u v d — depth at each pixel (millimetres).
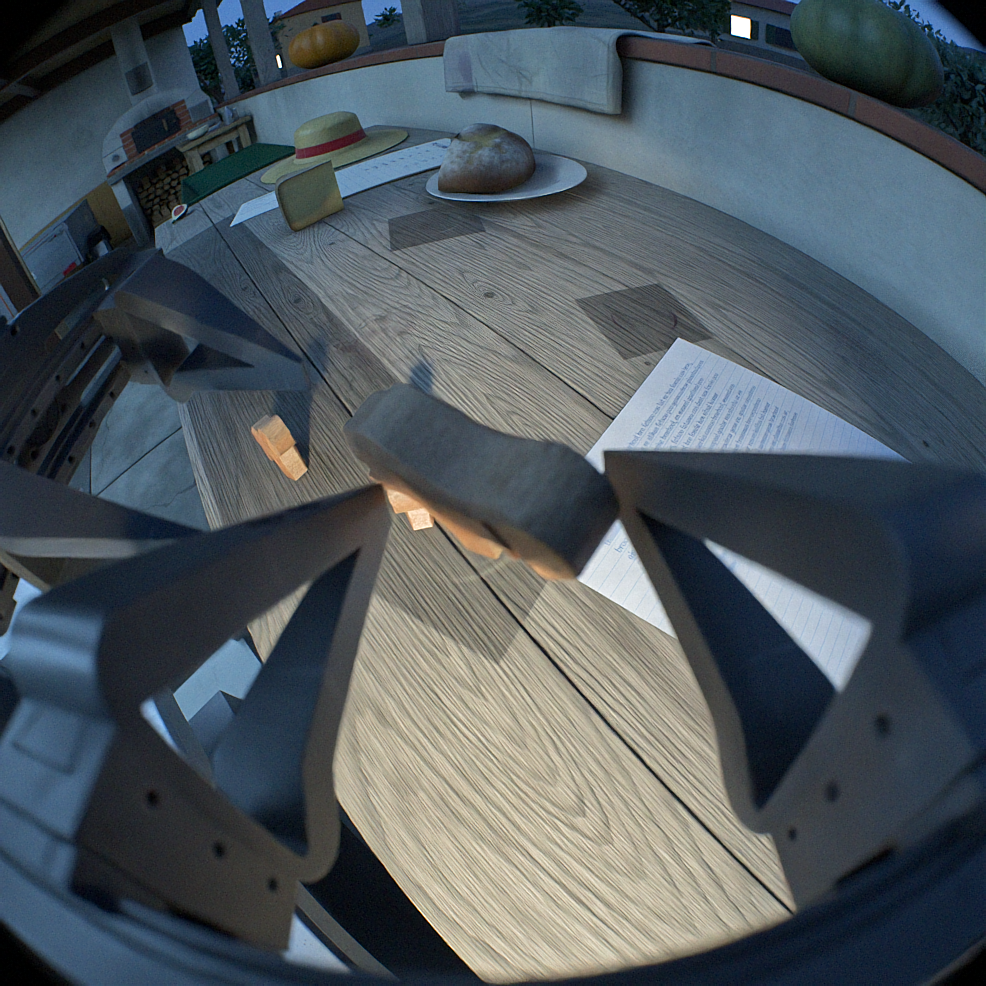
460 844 199
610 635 255
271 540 58
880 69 230
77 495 77
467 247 509
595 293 432
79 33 1028
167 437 1519
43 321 102
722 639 63
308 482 336
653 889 174
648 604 262
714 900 163
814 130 364
